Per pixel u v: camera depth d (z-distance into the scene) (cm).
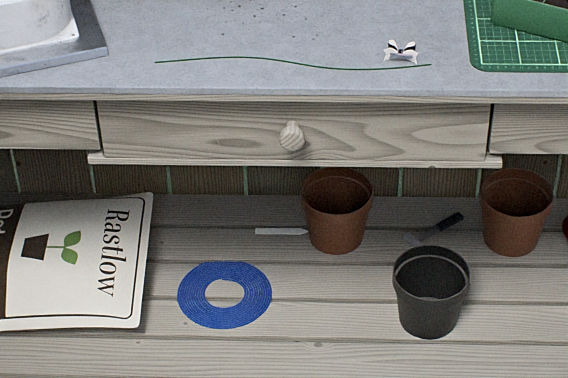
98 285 228.5
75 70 174.0
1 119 179.8
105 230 235.5
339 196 247.2
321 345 227.4
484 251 242.9
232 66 173.8
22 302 228.2
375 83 170.4
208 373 223.5
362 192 243.5
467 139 178.7
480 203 238.0
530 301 233.8
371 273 239.6
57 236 234.7
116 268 231.1
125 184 264.9
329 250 242.5
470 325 229.9
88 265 230.6
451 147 179.8
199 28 180.2
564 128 176.7
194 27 180.4
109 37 179.2
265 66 173.6
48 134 181.3
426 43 176.4
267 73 172.5
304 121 177.8
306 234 247.3
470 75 171.2
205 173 261.9
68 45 175.5
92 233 235.0
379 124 177.6
